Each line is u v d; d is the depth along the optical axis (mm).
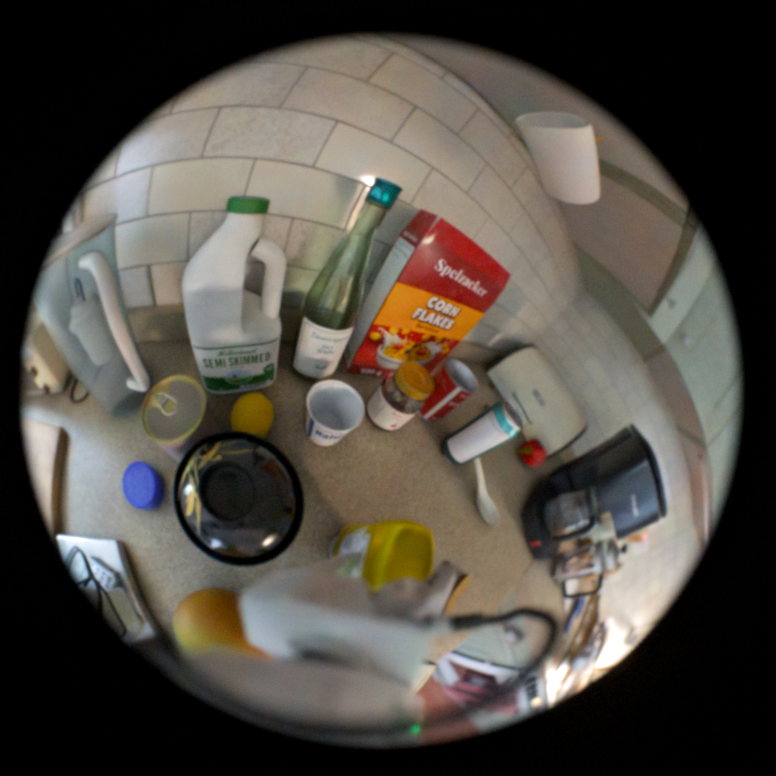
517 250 330
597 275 325
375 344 325
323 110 66
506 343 698
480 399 539
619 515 145
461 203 227
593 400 537
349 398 271
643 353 305
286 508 135
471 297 283
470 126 96
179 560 90
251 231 117
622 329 394
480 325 546
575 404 518
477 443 291
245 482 123
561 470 394
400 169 167
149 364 182
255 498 113
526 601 207
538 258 357
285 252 232
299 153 115
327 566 81
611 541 173
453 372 382
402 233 226
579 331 573
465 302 290
